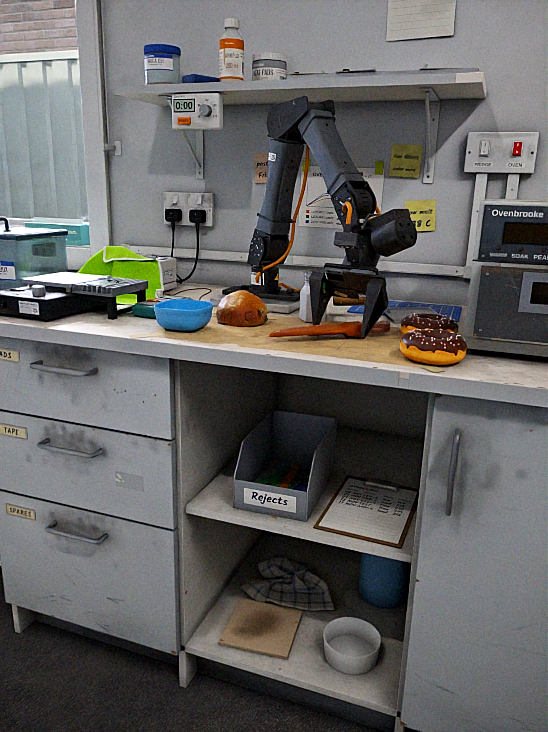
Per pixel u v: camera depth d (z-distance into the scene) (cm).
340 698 116.9
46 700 126.9
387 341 108.8
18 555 135.7
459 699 105.7
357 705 122.2
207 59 153.8
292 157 126.7
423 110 139.5
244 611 137.1
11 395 123.8
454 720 107.2
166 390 110.2
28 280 126.8
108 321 119.8
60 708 125.0
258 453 129.7
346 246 105.3
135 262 144.7
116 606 129.1
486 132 134.3
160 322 111.4
